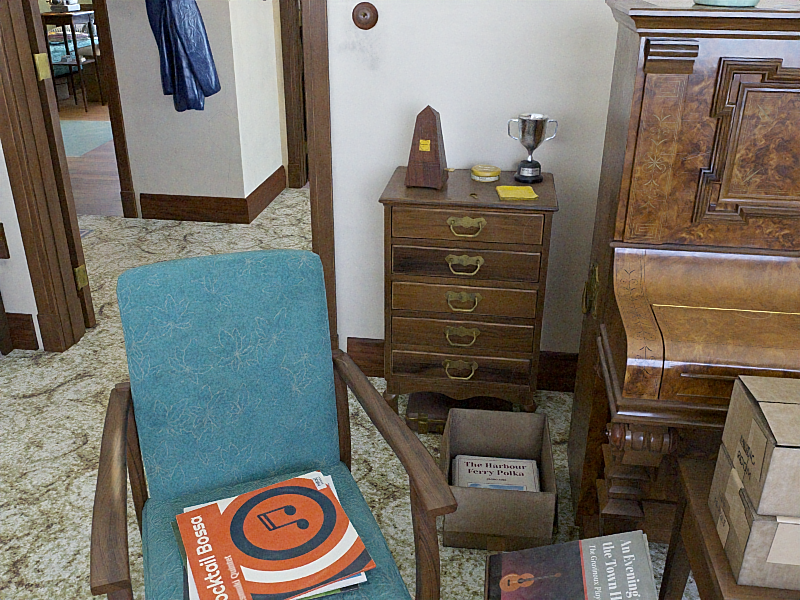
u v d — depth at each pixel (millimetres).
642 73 1459
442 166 2177
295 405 1713
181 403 1631
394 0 2237
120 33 3980
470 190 2169
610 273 1639
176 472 1654
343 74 2348
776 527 1089
